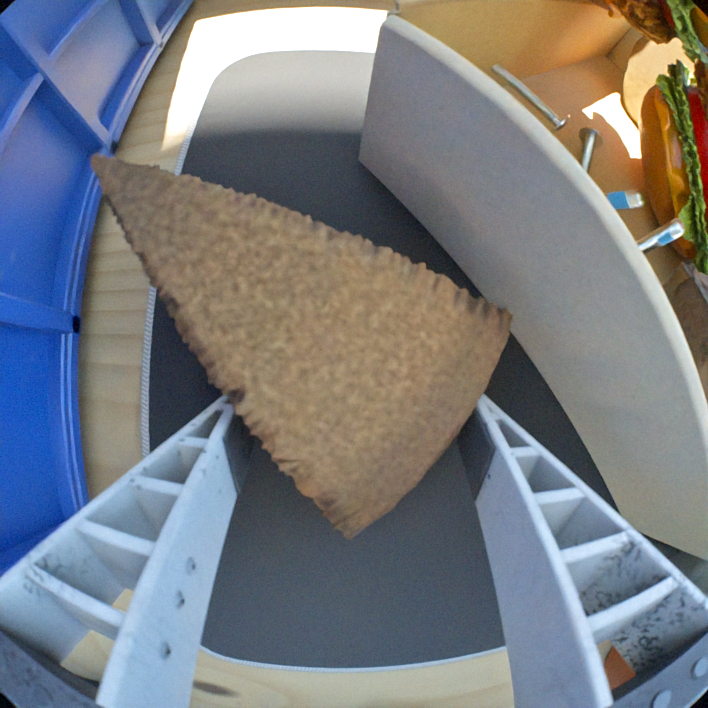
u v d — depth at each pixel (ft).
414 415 0.256
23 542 0.199
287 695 0.342
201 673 0.336
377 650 0.349
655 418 0.224
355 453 0.247
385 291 0.240
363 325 0.239
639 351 0.208
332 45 0.418
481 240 0.311
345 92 0.399
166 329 0.363
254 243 0.215
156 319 0.363
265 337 0.224
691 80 0.210
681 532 0.236
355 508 0.253
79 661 0.306
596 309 0.230
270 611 0.346
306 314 0.229
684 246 0.327
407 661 0.350
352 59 0.405
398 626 0.354
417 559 0.363
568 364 0.316
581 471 0.383
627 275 0.179
